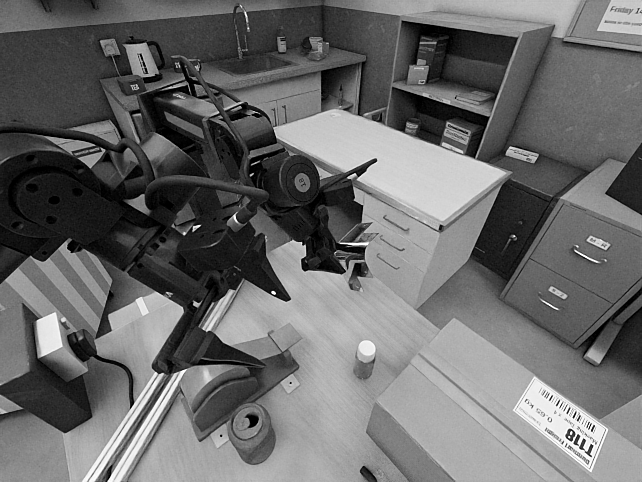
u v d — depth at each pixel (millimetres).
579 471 403
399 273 1555
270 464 533
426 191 1361
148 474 523
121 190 245
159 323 739
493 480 396
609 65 1512
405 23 1913
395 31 2307
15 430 1341
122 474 506
